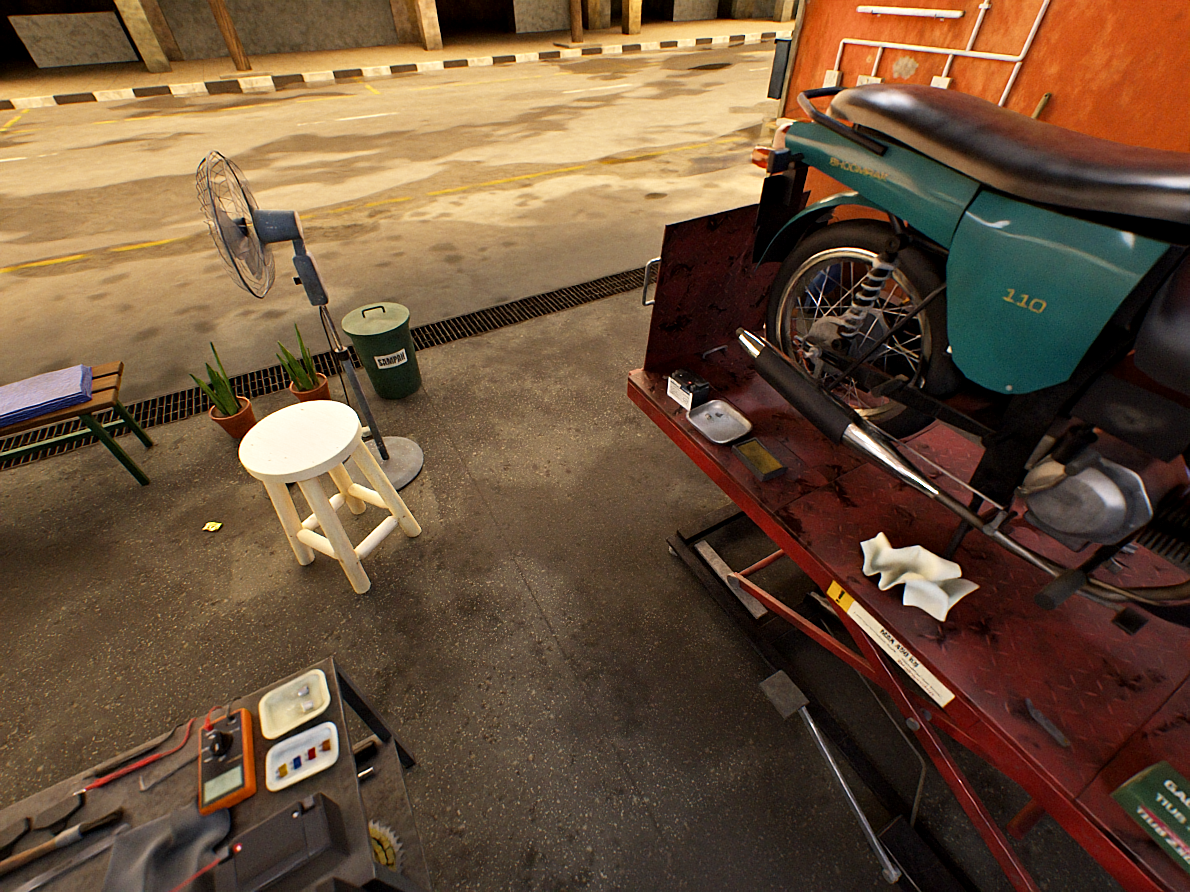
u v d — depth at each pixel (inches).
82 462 98.10
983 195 34.41
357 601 75.65
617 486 91.40
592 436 101.14
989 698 38.24
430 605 74.99
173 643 71.38
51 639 72.10
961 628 42.24
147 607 75.49
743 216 59.19
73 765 60.58
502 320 135.19
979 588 44.88
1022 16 87.27
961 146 33.91
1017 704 37.90
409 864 45.95
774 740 61.31
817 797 57.08
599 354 122.24
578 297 145.50
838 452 57.53
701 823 55.54
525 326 132.22
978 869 52.37
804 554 49.26
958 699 39.17
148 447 100.90
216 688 66.81
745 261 64.75
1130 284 29.19
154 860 32.75
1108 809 33.18
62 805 35.23
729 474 55.67
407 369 107.90
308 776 36.59
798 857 53.30
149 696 66.21
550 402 109.18
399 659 69.22
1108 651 40.66
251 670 68.45
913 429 48.34
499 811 56.62
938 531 49.38
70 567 80.79
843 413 46.51
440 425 104.30
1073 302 31.60
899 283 44.23
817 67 121.17
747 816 55.92
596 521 85.75
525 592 76.28
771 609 68.11
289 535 75.64
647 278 58.28
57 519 87.95
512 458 97.00
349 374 81.38
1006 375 36.76
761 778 58.49
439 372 117.89
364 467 71.82
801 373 49.49
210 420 106.64
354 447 66.37
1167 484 34.25
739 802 56.86
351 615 74.03
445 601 75.42
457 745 61.47
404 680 67.17
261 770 36.91
